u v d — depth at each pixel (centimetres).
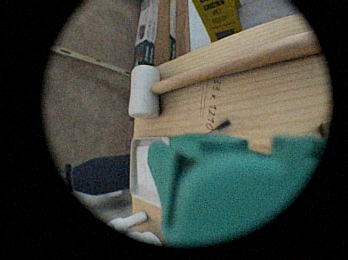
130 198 82.2
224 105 19.4
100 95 121.0
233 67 17.0
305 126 13.3
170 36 139.9
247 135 16.8
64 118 91.6
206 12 94.5
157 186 5.7
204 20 101.0
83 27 112.3
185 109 23.2
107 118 123.4
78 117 101.2
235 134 17.6
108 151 117.9
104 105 122.9
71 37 101.8
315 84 13.3
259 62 15.6
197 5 91.3
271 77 16.5
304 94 13.9
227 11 89.2
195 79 19.8
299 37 12.8
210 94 21.1
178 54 139.6
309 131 12.9
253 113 16.9
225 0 82.5
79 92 104.8
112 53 138.5
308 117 13.2
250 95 17.6
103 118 120.0
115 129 128.4
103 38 130.8
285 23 16.5
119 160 68.2
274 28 17.3
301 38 12.7
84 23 113.2
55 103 87.1
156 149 7.2
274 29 17.3
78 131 99.2
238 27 97.9
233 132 17.8
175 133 23.3
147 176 23.8
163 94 27.2
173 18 152.0
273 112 15.6
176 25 153.4
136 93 23.2
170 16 147.9
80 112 103.2
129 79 153.3
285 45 13.6
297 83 14.6
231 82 19.5
